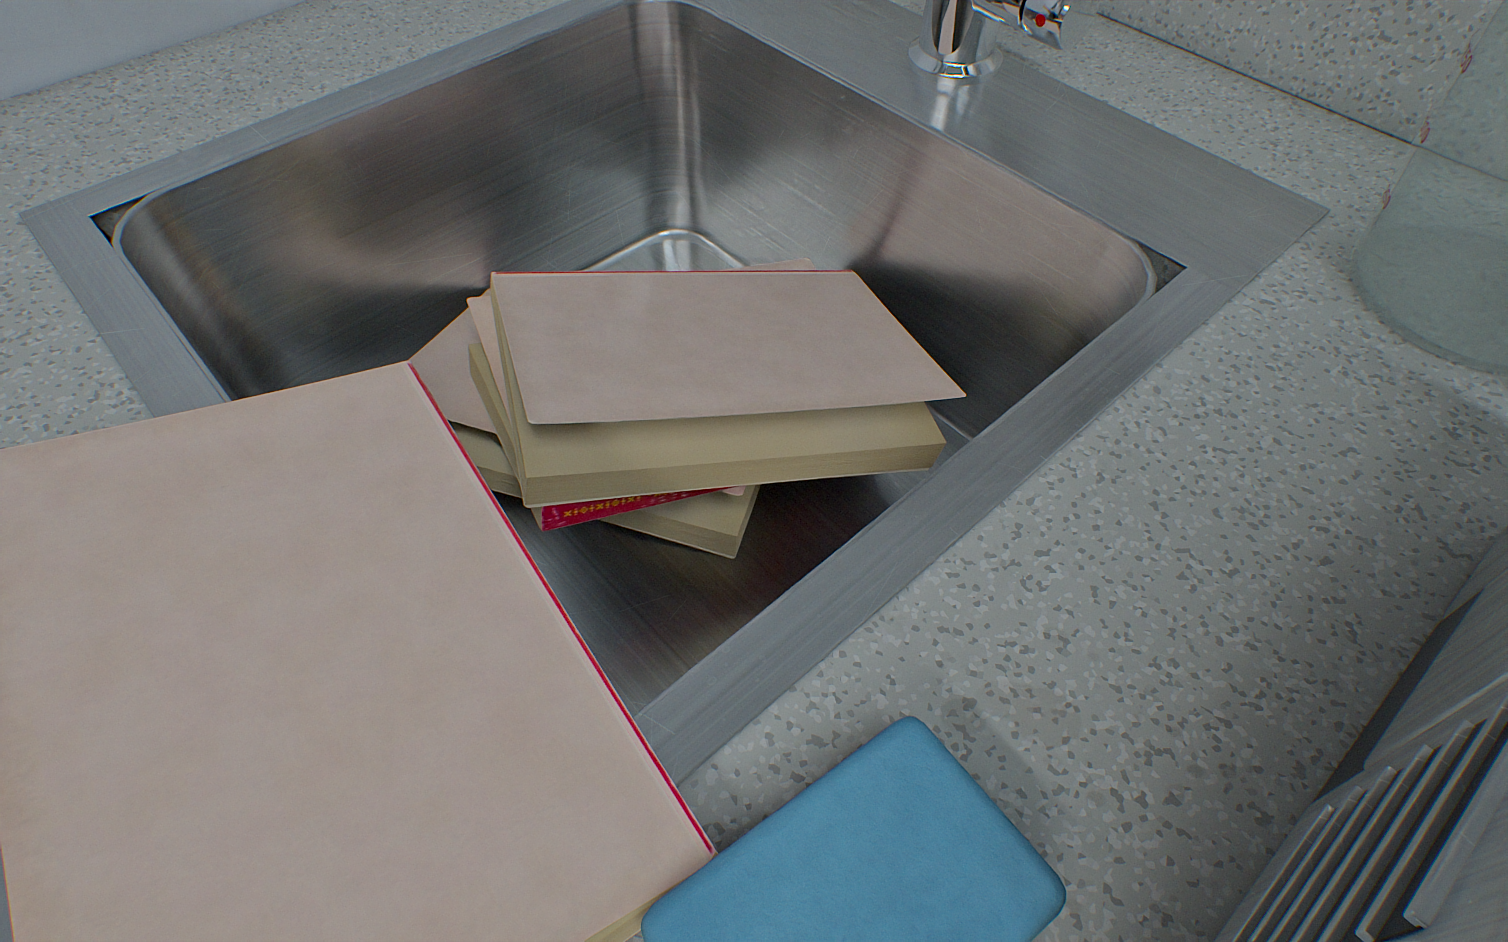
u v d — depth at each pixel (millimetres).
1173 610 298
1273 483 330
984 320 511
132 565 260
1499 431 345
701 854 234
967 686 282
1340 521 320
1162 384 361
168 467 287
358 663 253
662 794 243
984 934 209
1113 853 251
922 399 447
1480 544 314
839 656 289
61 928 195
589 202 628
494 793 234
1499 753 148
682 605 493
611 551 514
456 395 512
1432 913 132
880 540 313
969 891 214
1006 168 449
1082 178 443
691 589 499
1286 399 356
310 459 301
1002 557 311
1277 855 236
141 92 500
